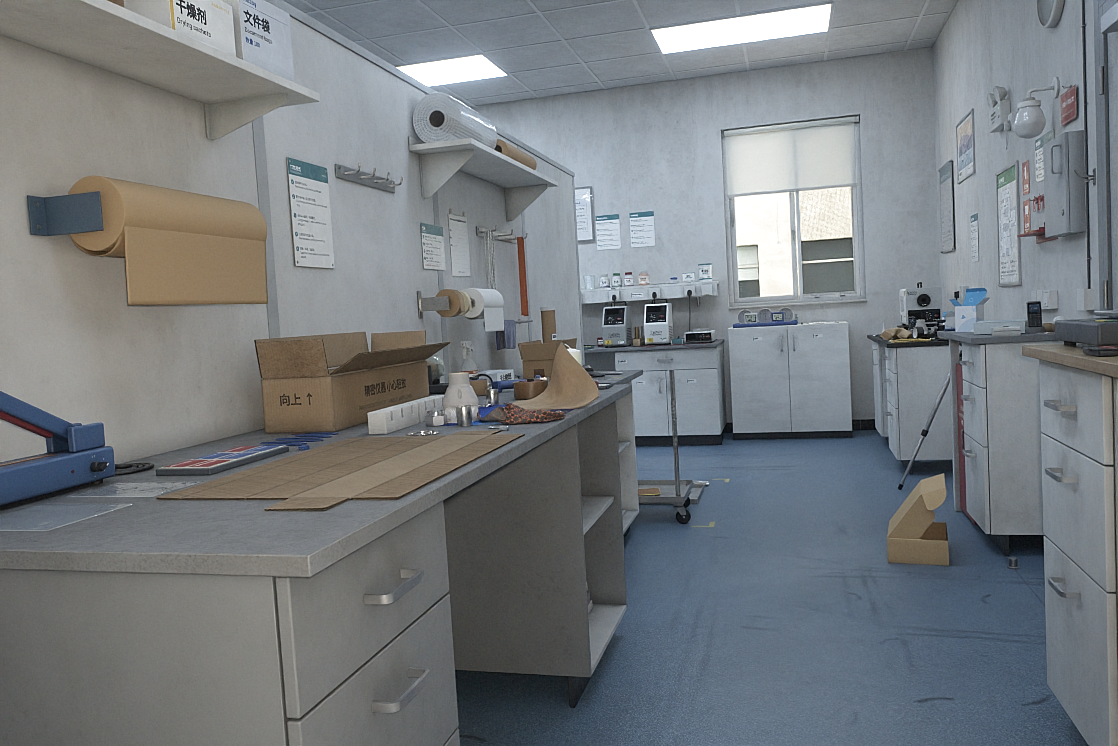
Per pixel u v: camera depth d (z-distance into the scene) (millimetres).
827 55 6778
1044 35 3863
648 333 6822
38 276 1561
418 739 1266
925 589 3184
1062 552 2004
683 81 7230
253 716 987
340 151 2644
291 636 967
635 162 7387
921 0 5631
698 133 7230
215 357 2031
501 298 3589
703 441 6771
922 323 5674
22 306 1526
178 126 1940
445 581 1386
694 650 2747
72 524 1173
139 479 1515
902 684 2421
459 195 3594
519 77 6882
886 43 6549
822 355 6674
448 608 1393
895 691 2381
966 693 2345
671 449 6654
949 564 3458
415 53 6110
